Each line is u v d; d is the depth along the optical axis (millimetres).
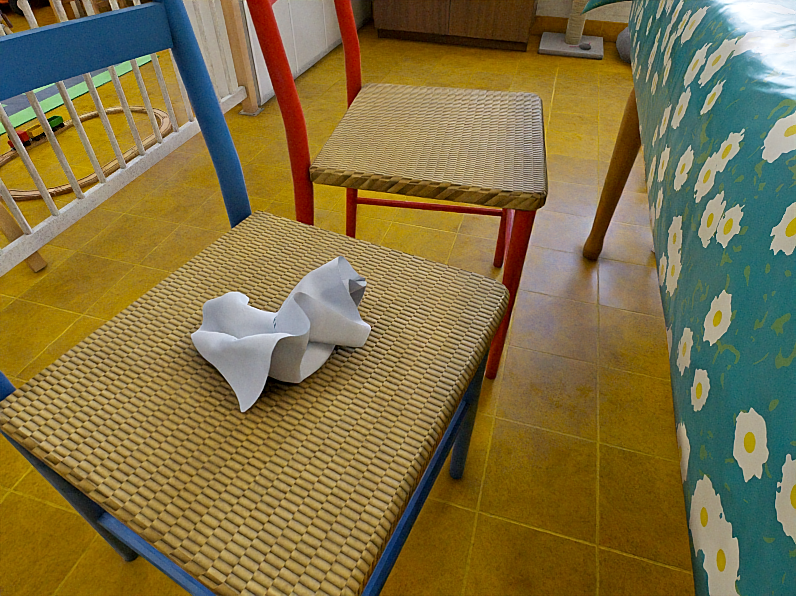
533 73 2472
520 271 867
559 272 1337
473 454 939
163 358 511
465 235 1457
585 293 1276
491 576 784
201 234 1448
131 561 795
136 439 442
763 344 204
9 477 897
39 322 1182
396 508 403
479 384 712
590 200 1605
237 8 1834
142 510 396
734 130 283
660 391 1051
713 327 247
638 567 796
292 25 2241
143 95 1515
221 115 625
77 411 463
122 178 1490
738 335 223
